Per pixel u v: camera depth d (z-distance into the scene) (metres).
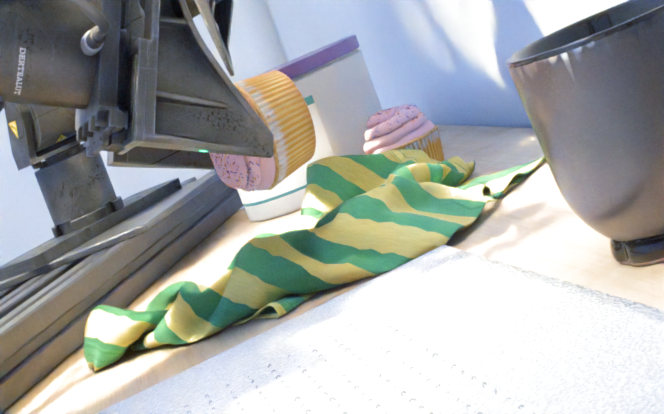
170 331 0.707
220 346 0.669
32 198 1.959
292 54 1.937
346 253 0.685
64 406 0.689
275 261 0.692
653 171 0.454
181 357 0.684
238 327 0.696
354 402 0.461
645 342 0.386
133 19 0.719
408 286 0.595
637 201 0.461
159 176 1.994
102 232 1.055
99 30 0.603
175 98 0.636
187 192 1.079
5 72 0.632
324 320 0.601
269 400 0.512
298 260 0.683
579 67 0.450
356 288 0.639
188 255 1.066
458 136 1.064
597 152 0.460
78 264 0.956
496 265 0.561
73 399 0.697
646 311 0.414
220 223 1.162
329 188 0.823
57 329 0.841
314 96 1.027
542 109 0.472
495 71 0.999
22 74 0.635
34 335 0.798
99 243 0.985
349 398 0.469
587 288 0.468
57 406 0.696
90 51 0.634
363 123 1.050
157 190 1.118
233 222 1.151
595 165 0.463
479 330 0.476
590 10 0.769
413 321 0.532
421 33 1.171
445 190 0.714
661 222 0.466
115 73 0.639
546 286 0.494
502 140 0.940
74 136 1.107
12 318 0.823
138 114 0.622
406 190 0.704
